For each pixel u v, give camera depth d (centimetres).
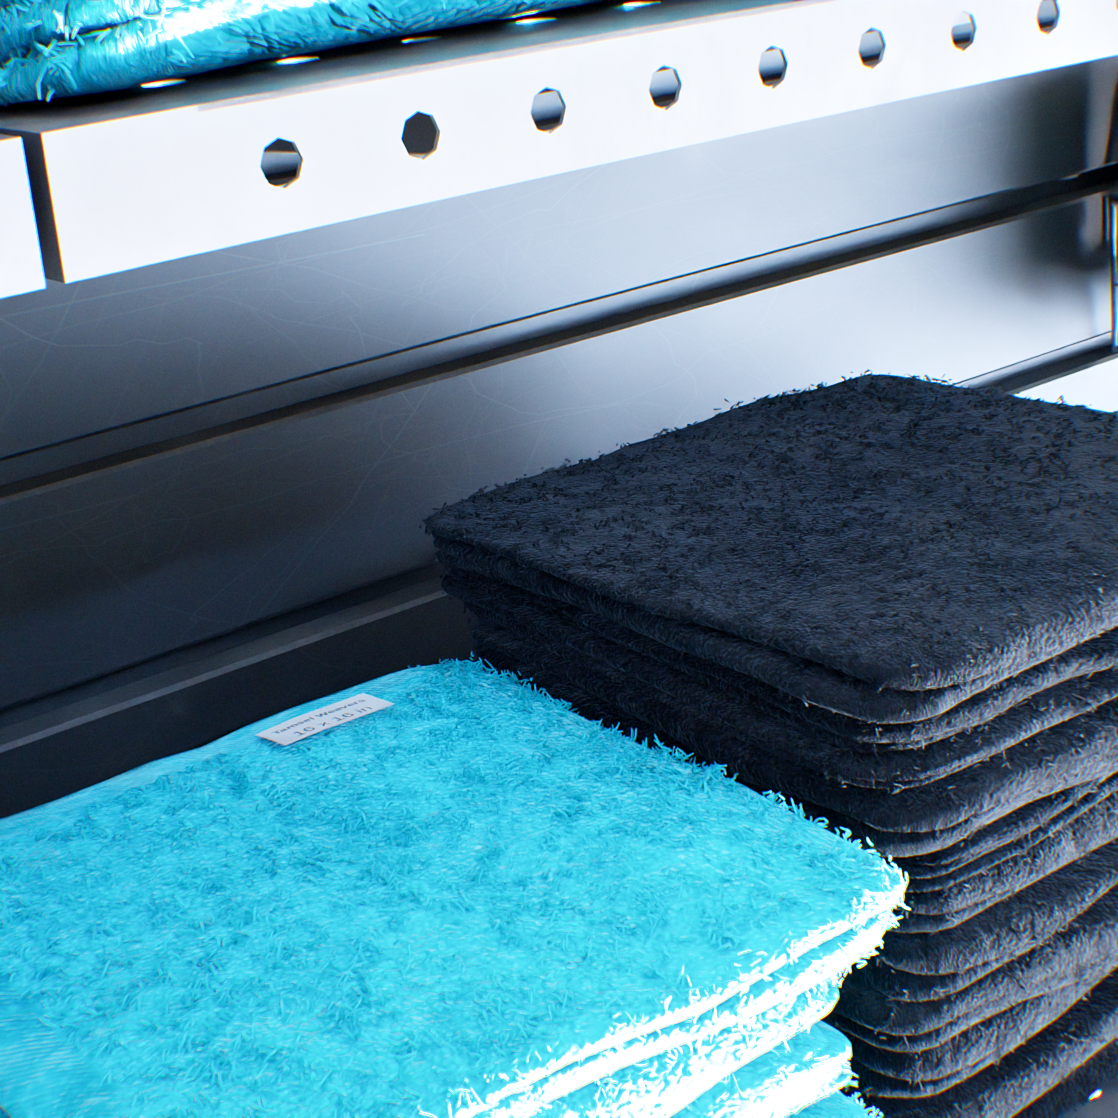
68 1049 40.8
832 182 79.9
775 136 77.5
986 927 50.0
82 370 62.0
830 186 79.9
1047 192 90.3
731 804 48.3
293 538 68.0
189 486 65.2
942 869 48.7
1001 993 50.5
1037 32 40.3
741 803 48.4
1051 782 49.5
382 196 31.7
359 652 70.7
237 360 65.3
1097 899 53.7
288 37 31.9
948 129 83.4
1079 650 50.7
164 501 64.7
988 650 47.1
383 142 31.5
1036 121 86.7
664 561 53.5
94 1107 38.7
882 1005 49.7
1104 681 51.0
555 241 72.1
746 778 51.1
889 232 84.5
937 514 55.3
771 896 44.2
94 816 50.6
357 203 31.4
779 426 63.9
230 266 64.4
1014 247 87.5
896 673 46.3
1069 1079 53.7
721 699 51.8
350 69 32.0
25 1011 42.5
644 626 52.2
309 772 51.9
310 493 68.1
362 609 71.4
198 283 63.8
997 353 88.3
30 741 63.6
